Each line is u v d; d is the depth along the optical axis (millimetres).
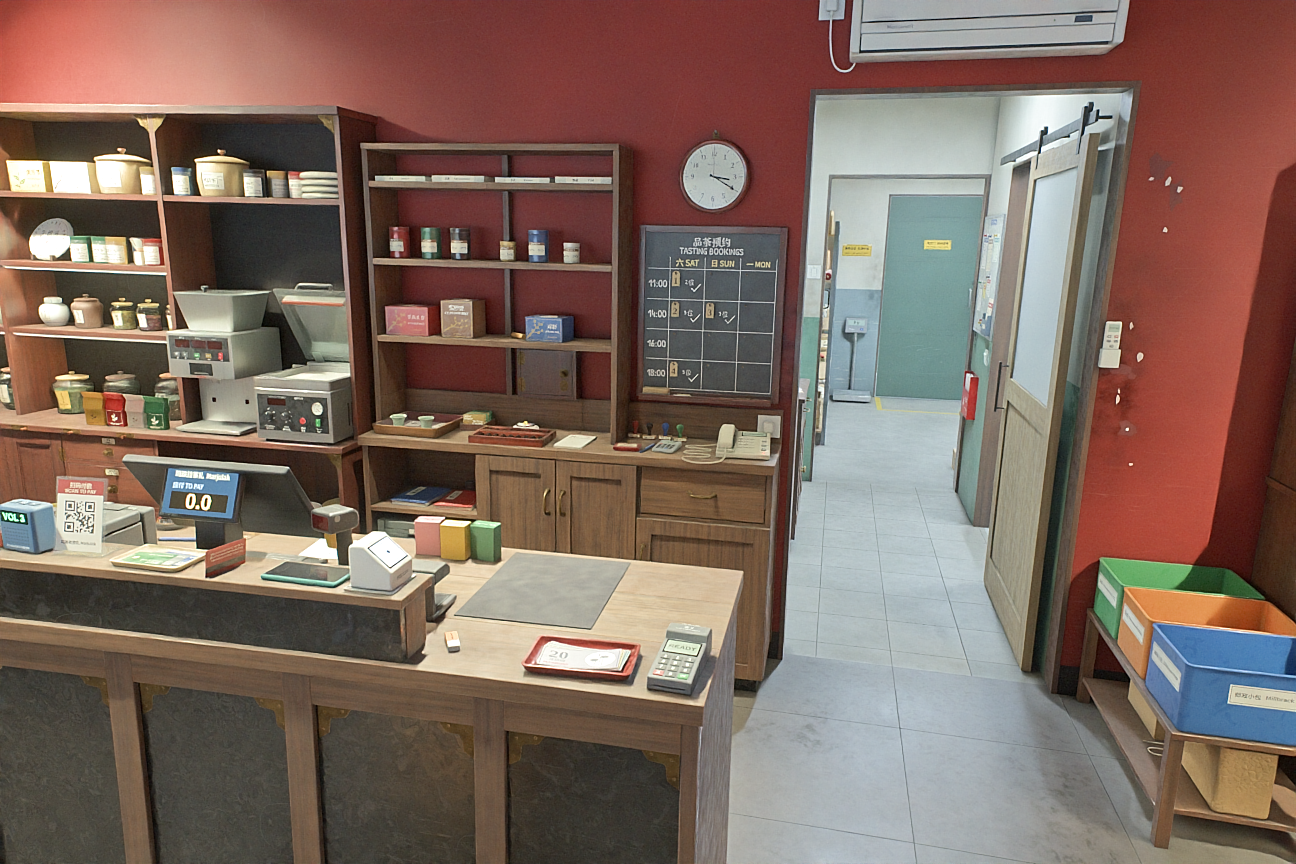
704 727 1571
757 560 3091
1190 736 2414
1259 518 3047
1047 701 3269
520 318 3456
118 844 1844
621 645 1641
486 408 3546
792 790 2707
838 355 9448
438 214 3436
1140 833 2565
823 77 3036
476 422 3445
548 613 1796
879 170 5595
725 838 2136
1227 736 2405
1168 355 2996
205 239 3619
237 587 1610
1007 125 5054
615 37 3154
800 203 3140
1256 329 2926
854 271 9228
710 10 3068
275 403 3314
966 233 8917
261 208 3579
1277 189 2830
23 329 3648
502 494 3256
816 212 5729
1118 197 2923
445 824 1662
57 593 1714
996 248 5048
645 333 3348
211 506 1784
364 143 3203
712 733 1706
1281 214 2843
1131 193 2916
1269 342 2926
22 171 3580
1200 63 2801
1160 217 2913
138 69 3573
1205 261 2914
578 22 3170
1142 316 2987
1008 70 2914
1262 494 3029
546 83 3240
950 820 2591
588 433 3437
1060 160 3395
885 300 9220
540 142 3291
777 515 3392
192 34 3492
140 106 3291
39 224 3770
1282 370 2936
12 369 3697
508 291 3401
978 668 3503
